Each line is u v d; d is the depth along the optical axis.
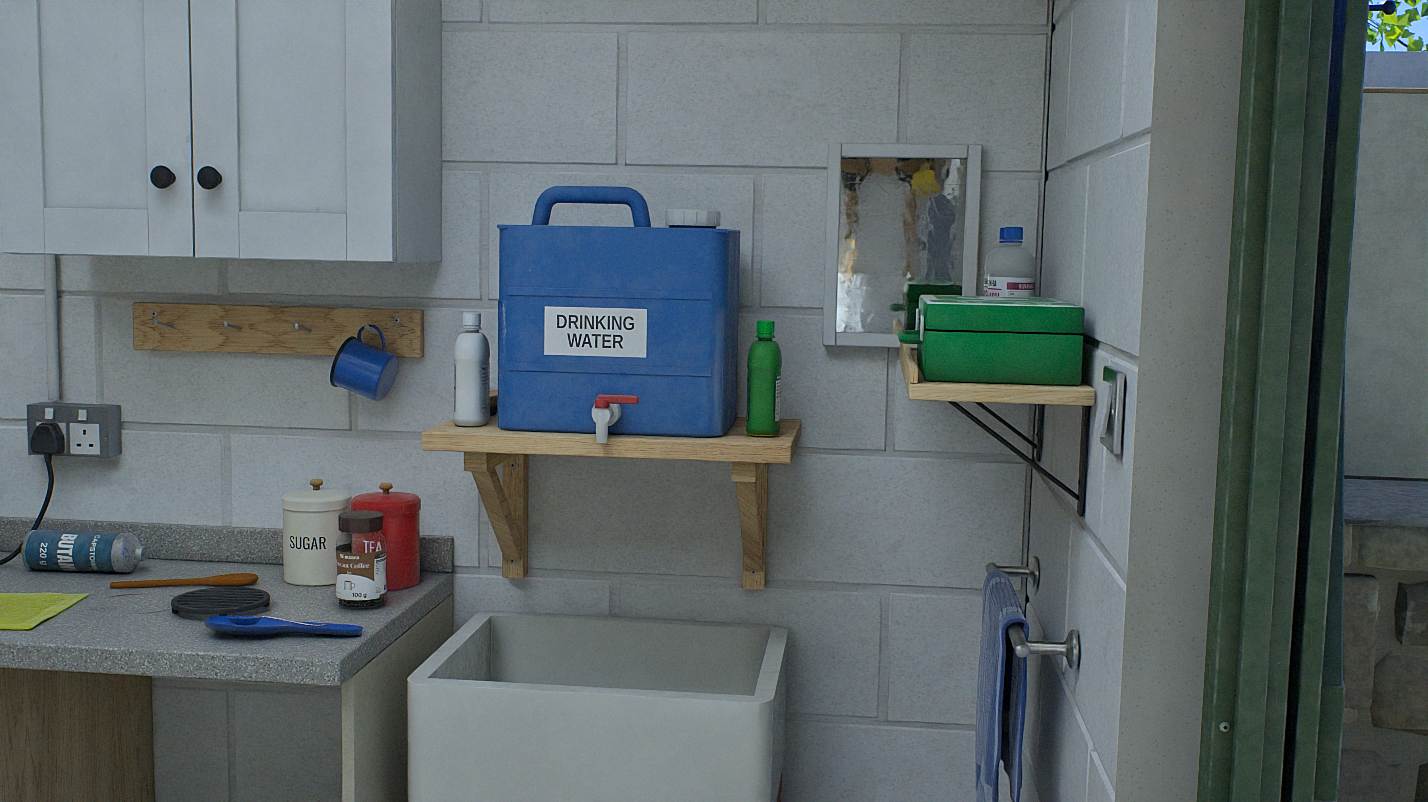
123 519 2.450
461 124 2.309
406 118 2.135
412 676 2.006
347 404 2.383
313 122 2.096
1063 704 1.840
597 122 2.285
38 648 1.924
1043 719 2.033
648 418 2.056
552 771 1.967
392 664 2.091
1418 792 2.029
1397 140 2.365
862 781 2.356
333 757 2.455
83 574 2.312
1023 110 2.210
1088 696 1.646
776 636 2.248
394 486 2.390
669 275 2.030
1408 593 1.987
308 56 2.087
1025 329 1.670
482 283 2.339
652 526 2.347
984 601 2.053
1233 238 1.364
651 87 2.269
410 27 2.139
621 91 2.280
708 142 2.269
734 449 2.011
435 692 1.973
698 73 2.258
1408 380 2.405
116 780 2.363
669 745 1.944
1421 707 2.001
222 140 2.107
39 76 2.128
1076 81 1.904
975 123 2.220
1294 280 1.331
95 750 2.295
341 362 2.263
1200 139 1.372
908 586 2.316
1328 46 1.305
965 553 2.295
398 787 2.137
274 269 2.372
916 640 2.320
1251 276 1.335
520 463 2.322
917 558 2.305
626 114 2.280
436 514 2.387
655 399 2.051
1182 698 1.432
